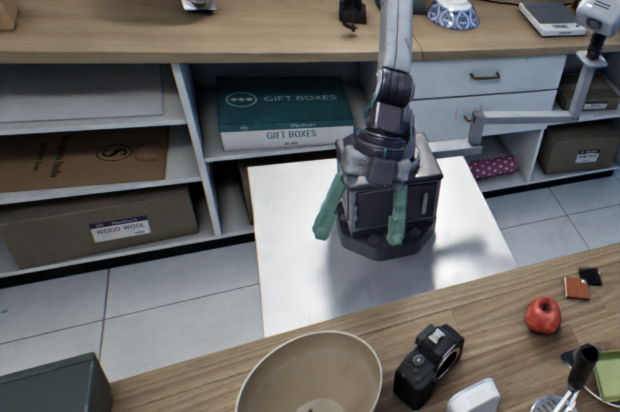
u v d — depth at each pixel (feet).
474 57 6.427
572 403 3.150
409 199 3.936
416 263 4.133
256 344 3.102
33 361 5.758
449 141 4.237
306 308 3.681
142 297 6.398
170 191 6.303
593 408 3.218
